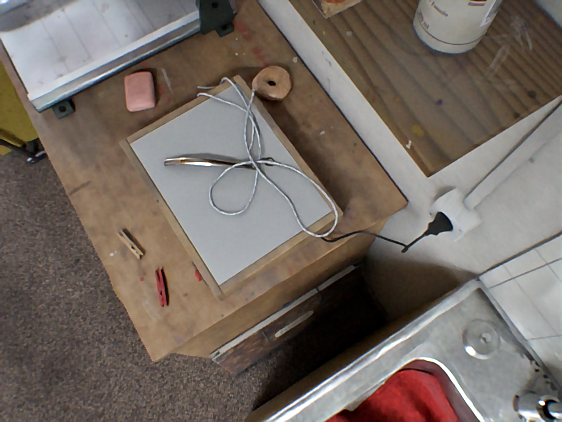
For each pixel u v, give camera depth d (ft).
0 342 5.594
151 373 5.493
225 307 3.025
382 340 2.903
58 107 3.444
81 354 5.556
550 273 2.218
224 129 3.210
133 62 3.519
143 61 3.620
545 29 1.500
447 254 3.183
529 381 2.705
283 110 3.487
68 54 3.514
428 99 1.415
